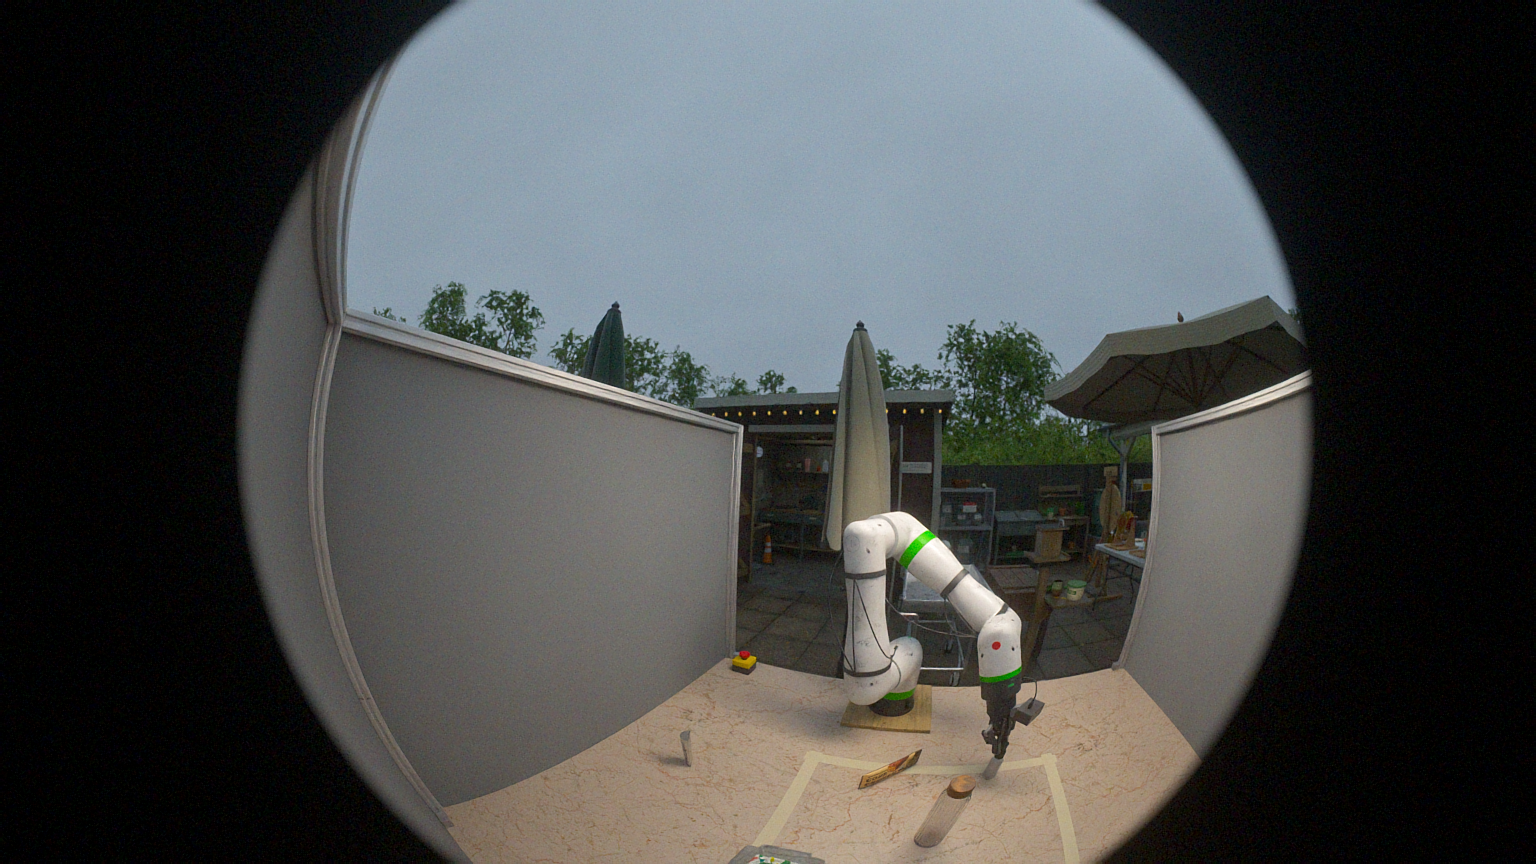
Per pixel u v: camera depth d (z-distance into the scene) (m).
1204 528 0.372
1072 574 3.608
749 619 3.232
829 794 0.481
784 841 0.329
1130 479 4.084
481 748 0.278
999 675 0.506
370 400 0.247
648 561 0.873
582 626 0.635
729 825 0.372
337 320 0.147
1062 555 1.554
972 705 0.763
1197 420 0.439
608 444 0.762
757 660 2.383
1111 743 0.286
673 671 0.915
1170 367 1.282
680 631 0.974
